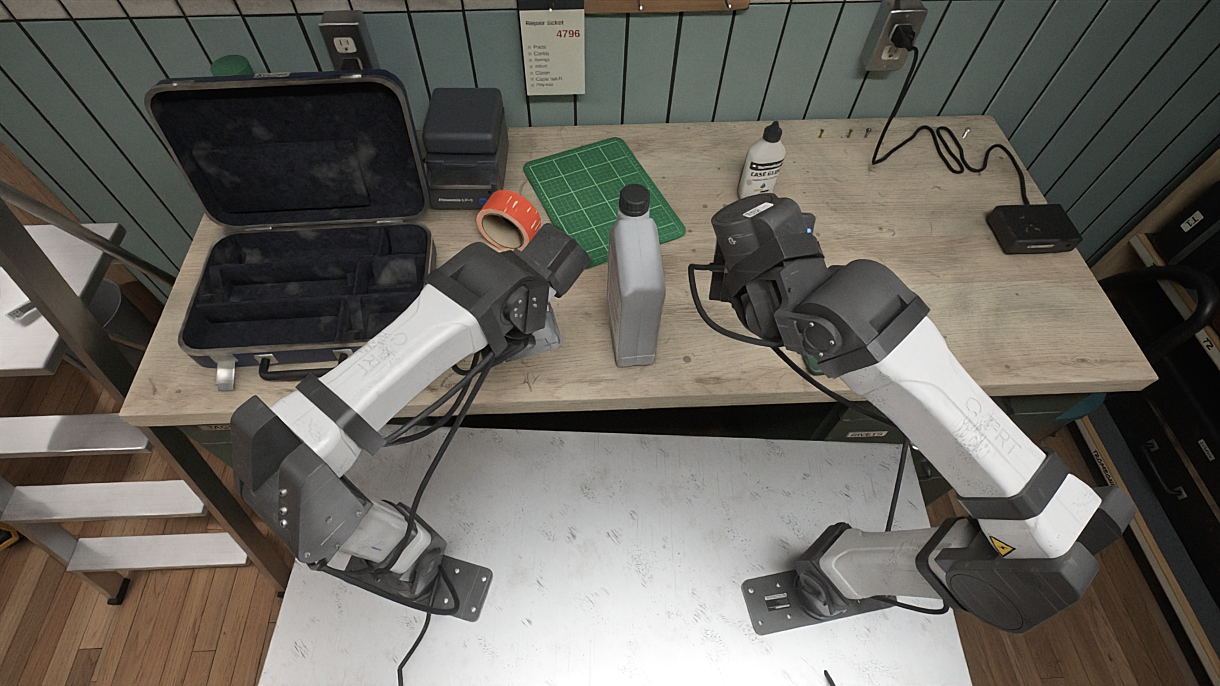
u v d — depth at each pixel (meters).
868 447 0.946
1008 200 1.157
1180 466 1.543
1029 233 1.057
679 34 1.135
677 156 1.227
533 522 0.883
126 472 1.762
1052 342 0.981
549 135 1.263
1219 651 1.415
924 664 0.783
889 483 0.915
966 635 1.525
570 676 0.776
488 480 0.918
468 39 1.127
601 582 0.838
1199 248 1.399
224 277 1.010
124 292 1.879
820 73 1.214
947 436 0.442
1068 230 1.061
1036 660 1.494
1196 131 1.374
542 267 0.608
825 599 0.720
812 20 1.121
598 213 1.135
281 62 1.150
